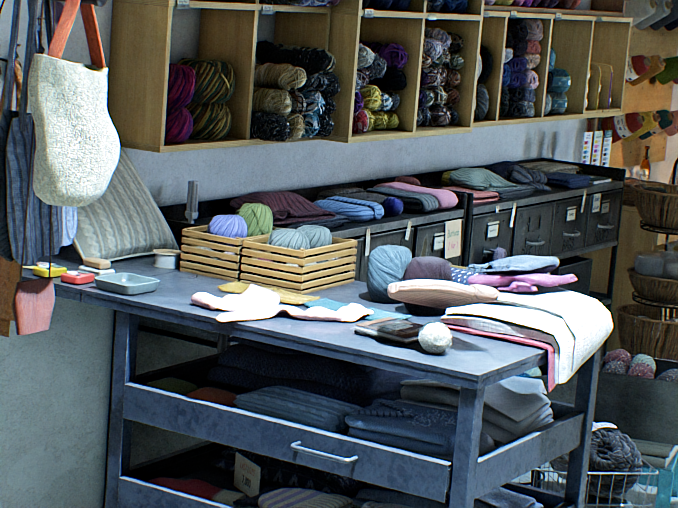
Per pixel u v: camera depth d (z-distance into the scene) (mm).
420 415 3686
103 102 3525
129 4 4534
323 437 3631
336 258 4286
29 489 4590
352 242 4291
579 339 3715
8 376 4441
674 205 6716
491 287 3592
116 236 4336
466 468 3460
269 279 4144
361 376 3975
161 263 4317
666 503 5647
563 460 5438
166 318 3835
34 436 4573
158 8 4483
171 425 3854
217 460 4247
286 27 5245
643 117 7572
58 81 3439
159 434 4773
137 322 3932
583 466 4022
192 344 4676
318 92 5067
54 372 4603
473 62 5872
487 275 3906
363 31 5606
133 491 3935
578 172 7101
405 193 5592
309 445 3653
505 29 6251
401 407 3720
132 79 4556
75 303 4635
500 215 6000
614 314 7614
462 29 5882
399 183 5790
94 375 4759
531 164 6933
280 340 3671
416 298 3628
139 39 4528
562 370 3697
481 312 3787
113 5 4564
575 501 4037
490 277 3882
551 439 3841
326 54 5090
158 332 4965
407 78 5535
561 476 5484
